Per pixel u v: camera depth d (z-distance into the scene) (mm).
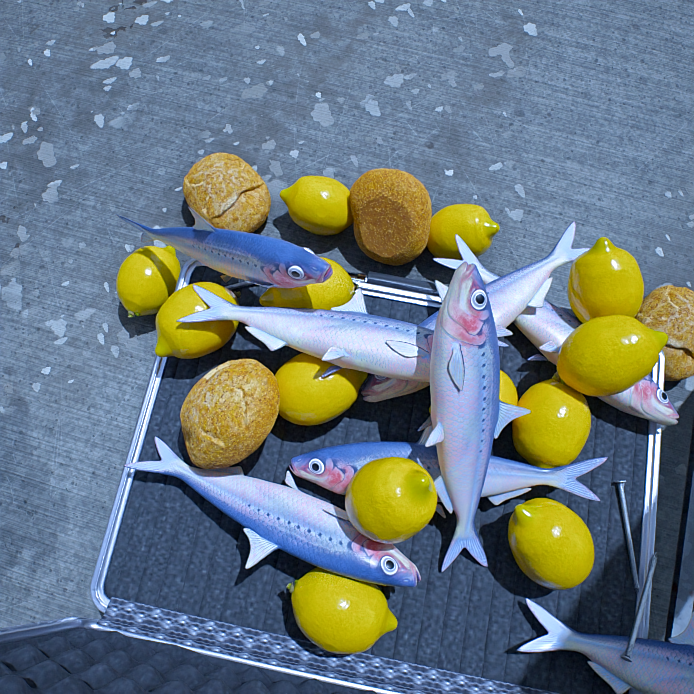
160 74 664
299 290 450
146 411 481
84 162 634
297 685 406
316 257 405
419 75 663
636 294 442
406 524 366
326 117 648
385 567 395
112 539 454
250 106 652
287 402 435
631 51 672
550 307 485
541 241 607
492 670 430
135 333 581
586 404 435
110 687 286
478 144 638
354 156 634
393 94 656
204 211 571
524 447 436
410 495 365
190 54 672
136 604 442
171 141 640
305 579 411
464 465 406
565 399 428
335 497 465
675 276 596
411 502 365
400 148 637
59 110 652
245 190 572
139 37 679
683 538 530
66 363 573
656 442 471
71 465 546
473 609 442
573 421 422
